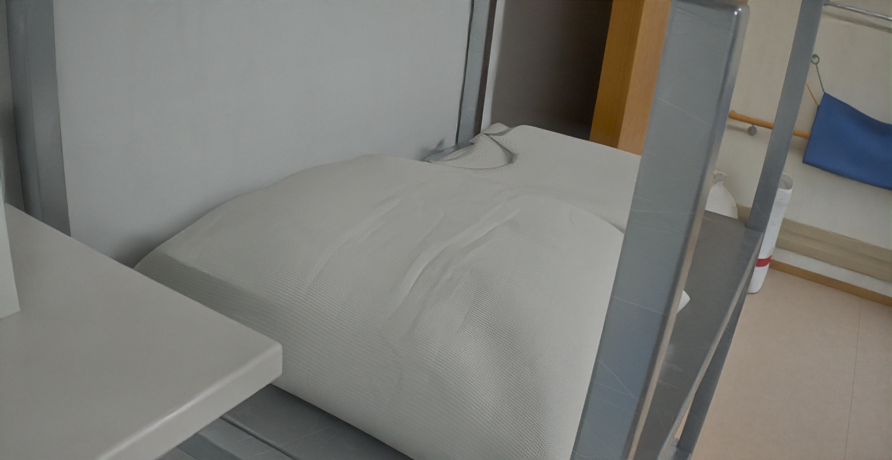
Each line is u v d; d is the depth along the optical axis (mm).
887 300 4189
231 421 502
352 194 572
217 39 643
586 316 491
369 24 831
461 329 461
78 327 311
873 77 3883
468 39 1043
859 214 4157
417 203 570
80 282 345
